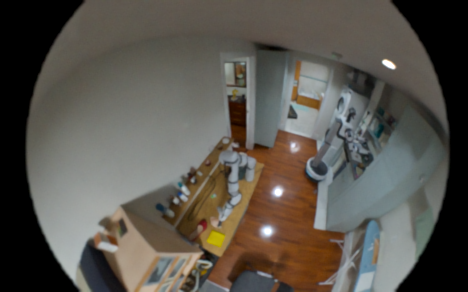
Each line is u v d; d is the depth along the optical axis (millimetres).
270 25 394
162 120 596
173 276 412
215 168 1394
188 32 430
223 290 888
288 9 177
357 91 1512
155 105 521
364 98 1305
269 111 2225
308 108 4590
